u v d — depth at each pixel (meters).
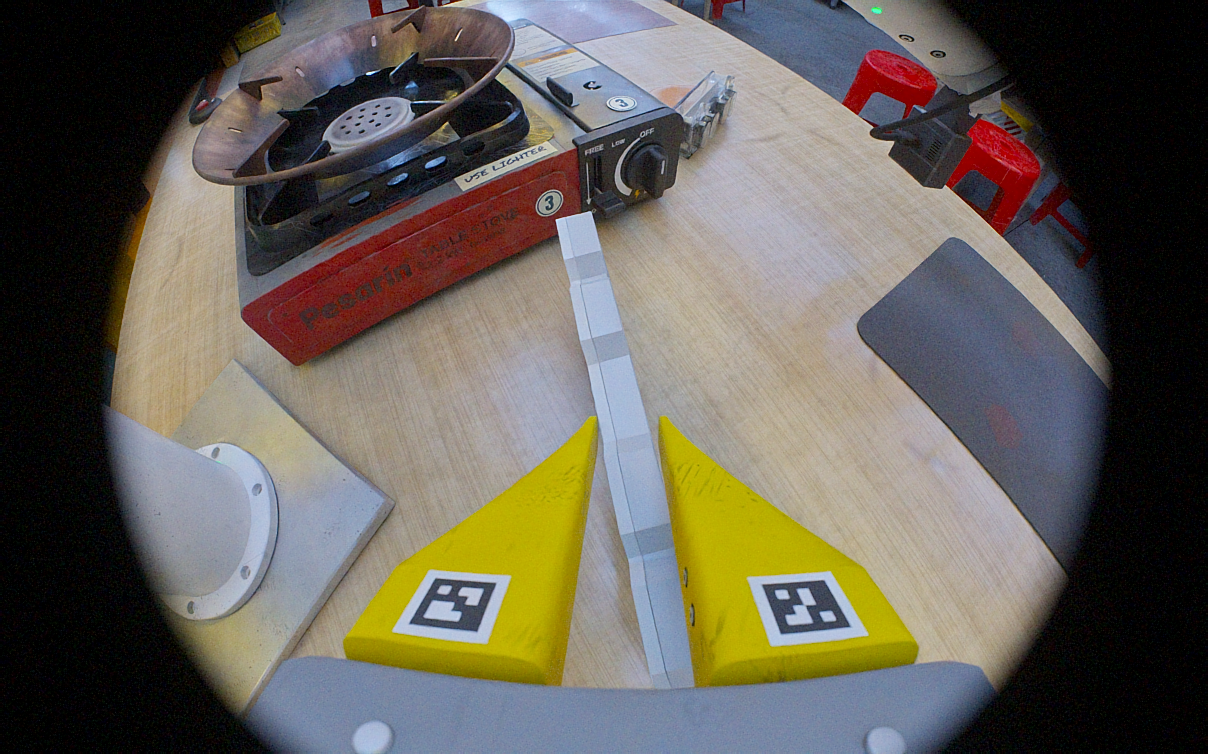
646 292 0.343
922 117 0.197
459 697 0.054
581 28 0.601
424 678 0.057
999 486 0.262
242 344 0.326
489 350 0.319
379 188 0.265
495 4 0.680
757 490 0.269
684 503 0.116
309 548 0.237
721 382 0.305
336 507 0.250
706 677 0.067
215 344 0.327
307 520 0.245
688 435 0.287
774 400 0.298
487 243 0.320
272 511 0.241
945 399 0.294
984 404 0.291
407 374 0.310
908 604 0.231
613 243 0.368
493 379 0.308
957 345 0.317
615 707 0.053
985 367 0.307
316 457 0.265
